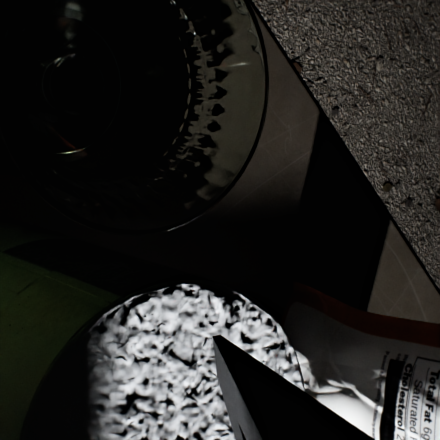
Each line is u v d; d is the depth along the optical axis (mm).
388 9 1710
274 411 145
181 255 388
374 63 1706
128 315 194
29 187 346
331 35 1641
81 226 360
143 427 199
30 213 348
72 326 191
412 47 1756
